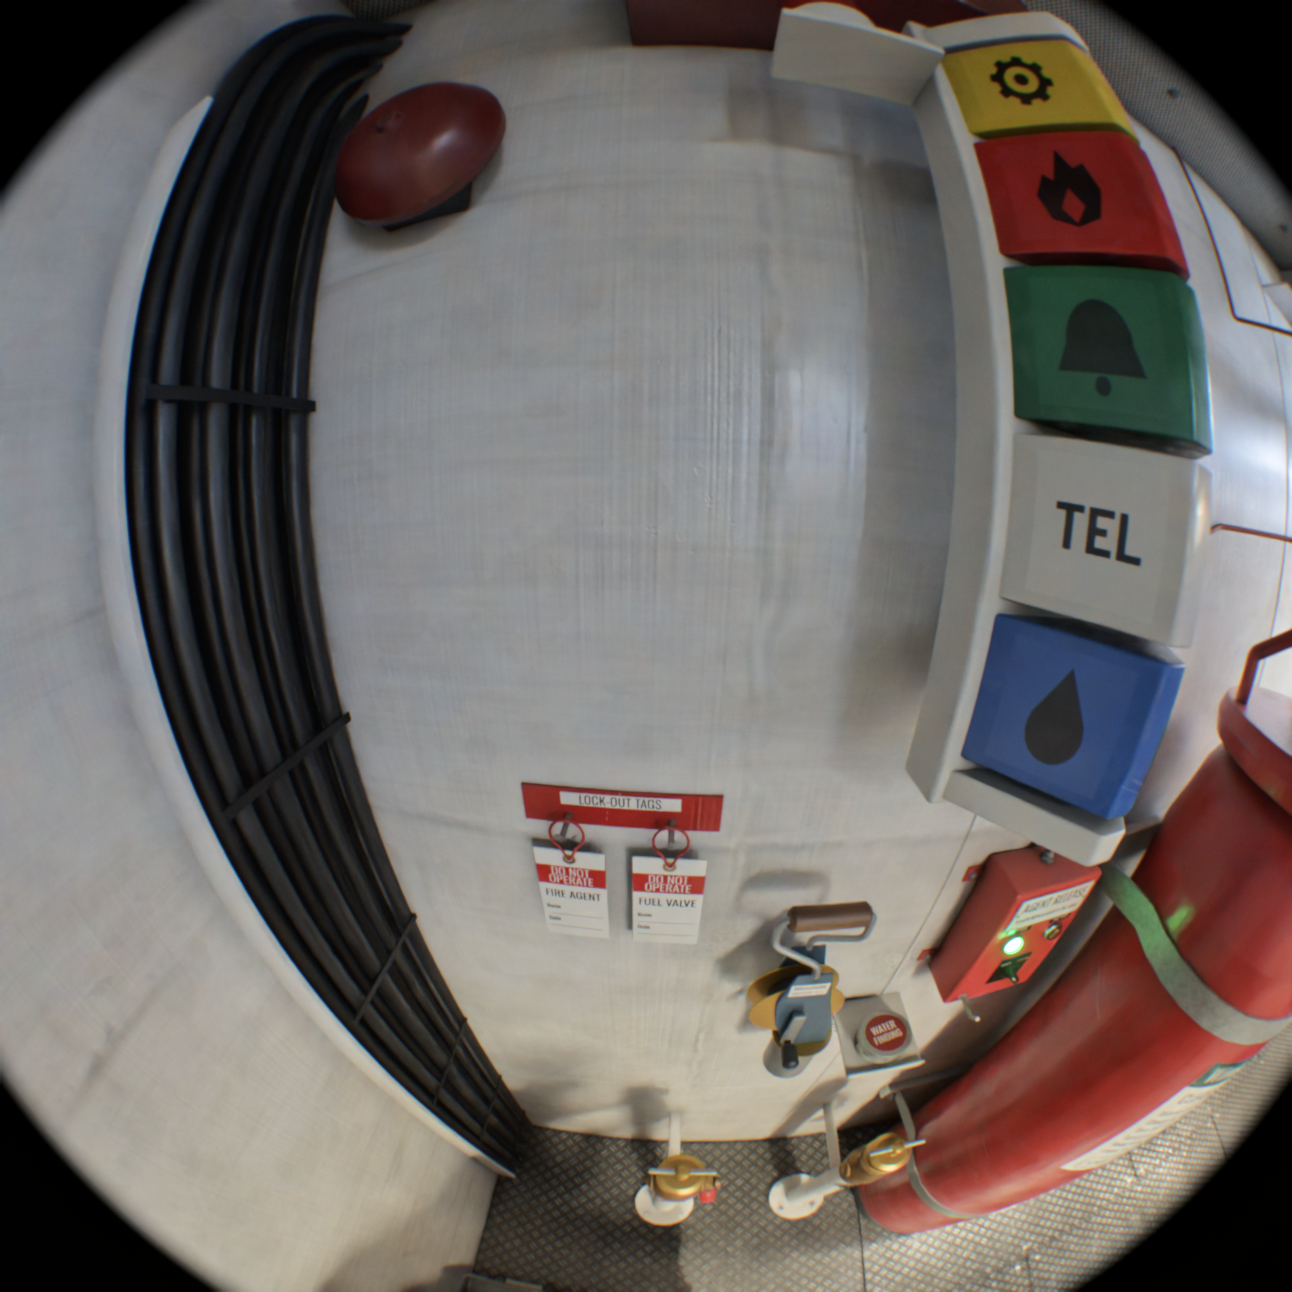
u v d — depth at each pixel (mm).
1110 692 160
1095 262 113
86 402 129
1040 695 196
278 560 333
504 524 342
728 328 286
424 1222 308
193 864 242
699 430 311
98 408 138
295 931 317
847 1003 494
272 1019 272
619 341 295
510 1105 732
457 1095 532
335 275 280
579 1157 735
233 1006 230
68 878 114
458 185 222
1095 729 168
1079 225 104
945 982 414
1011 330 165
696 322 287
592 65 202
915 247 246
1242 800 178
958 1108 423
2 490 75
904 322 269
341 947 373
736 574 341
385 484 338
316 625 365
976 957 373
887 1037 406
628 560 344
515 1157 710
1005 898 356
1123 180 64
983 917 384
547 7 161
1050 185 103
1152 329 98
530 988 531
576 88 214
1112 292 108
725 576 342
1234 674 307
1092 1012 270
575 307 288
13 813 80
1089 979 313
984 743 227
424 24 158
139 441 170
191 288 156
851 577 334
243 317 234
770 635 352
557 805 412
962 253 172
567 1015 550
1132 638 171
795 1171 657
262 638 323
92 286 90
